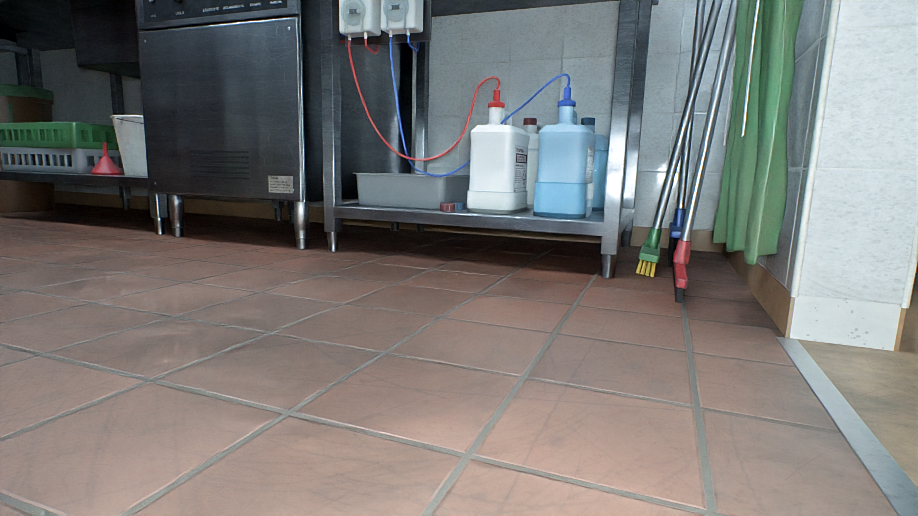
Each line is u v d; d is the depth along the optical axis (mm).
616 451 483
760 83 797
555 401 586
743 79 890
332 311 927
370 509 391
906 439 522
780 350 784
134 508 385
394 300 1017
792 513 401
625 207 1839
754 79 855
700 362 723
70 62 2866
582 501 408
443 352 734
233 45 1534
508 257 1573
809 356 756
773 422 550
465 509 394
